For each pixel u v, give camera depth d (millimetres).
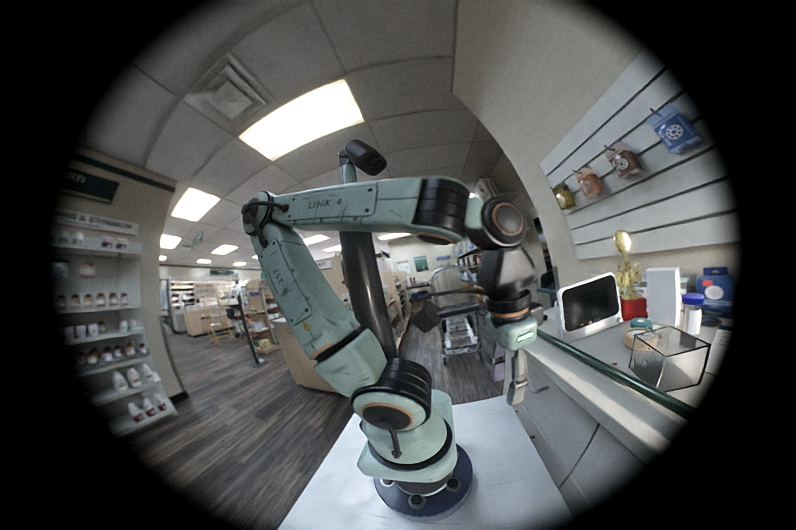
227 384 921
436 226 120
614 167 171
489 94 553
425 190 125
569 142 306
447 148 1820
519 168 715
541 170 550
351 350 122
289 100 732
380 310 232
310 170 1824
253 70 355
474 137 1564
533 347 289
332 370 119
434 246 6914
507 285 116
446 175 2564
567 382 133
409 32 337
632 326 128
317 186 2254
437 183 120
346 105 967
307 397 1019
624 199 194
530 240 1966
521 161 667
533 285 2045
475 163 2200
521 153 632
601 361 112
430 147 1789
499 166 2113
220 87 336
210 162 934
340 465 125
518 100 409
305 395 1048
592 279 235
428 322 146
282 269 146
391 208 131
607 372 89
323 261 1720
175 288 2714
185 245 2327
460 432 194
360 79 715
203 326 2424
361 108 1038
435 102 1035
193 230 1932
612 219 257
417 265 6940
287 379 1311
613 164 170
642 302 131
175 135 425
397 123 1316
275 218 161
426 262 6891
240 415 558
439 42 405
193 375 835
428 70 667
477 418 224
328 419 747
